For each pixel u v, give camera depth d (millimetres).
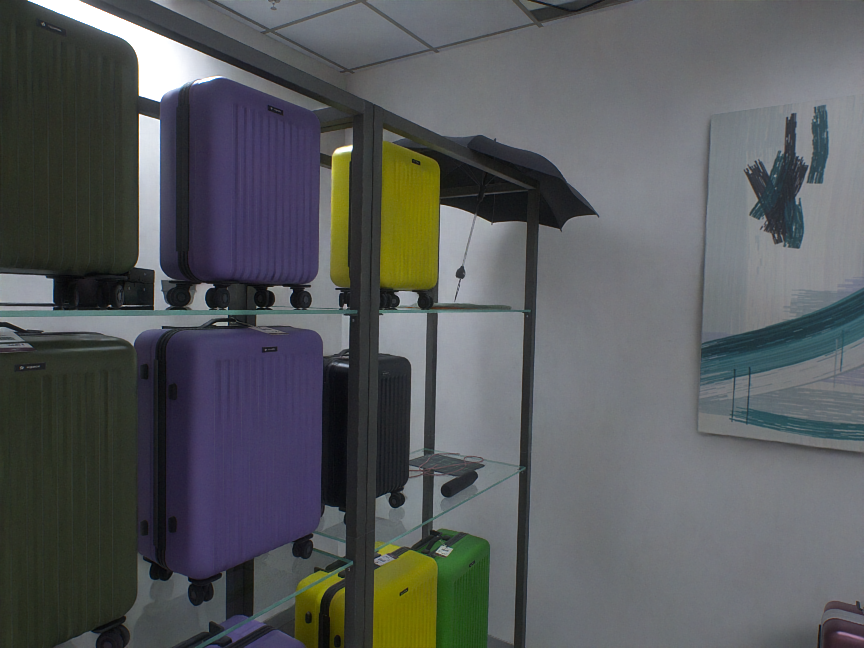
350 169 1856
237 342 1372
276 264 1456
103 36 1087
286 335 1503
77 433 1081
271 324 3181
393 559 2158
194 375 1296
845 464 2278
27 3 983
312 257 1555
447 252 3227
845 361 2233
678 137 2572
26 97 984
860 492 2254
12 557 1002
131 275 1388
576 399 2853
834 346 2251
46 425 1037
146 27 1089
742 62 2431
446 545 2529
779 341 2349
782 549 2400
